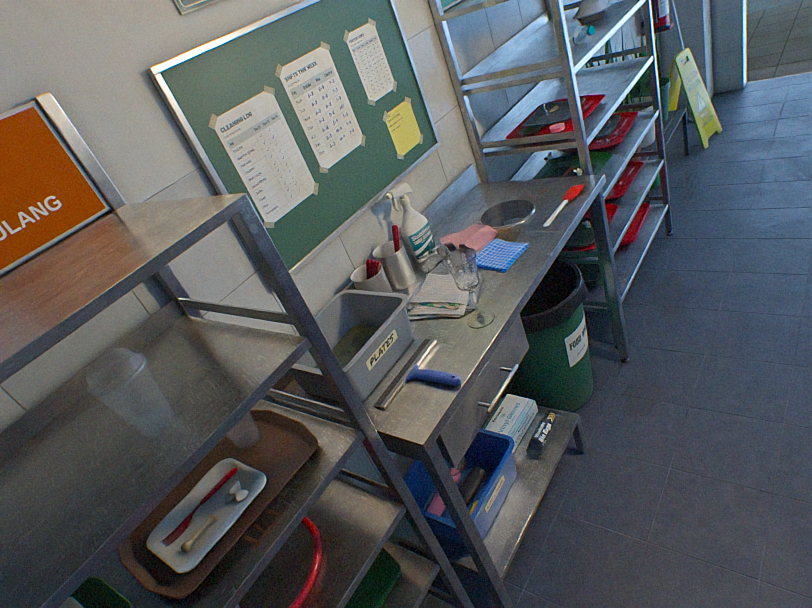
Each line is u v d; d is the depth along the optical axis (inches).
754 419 75.07
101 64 43.42
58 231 41.06
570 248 92.73
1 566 30.22
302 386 56.78
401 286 68.00
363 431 44.11
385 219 71.44
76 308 27.11
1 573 29.74
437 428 47.41
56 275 33.73
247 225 34.10
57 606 27.34
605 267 81.86
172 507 44.25
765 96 155.25
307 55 58.61
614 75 95.17
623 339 88.72
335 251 64.92
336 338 61.74
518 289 59.44
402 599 52.81
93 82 43.07
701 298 97.99
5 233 38.50
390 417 50.03
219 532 39.44
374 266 62.44
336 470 42.18
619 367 91.57
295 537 50.57
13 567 29.79
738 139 140.53
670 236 116.64
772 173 122.43
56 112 40.12
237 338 42.40
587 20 89.20
